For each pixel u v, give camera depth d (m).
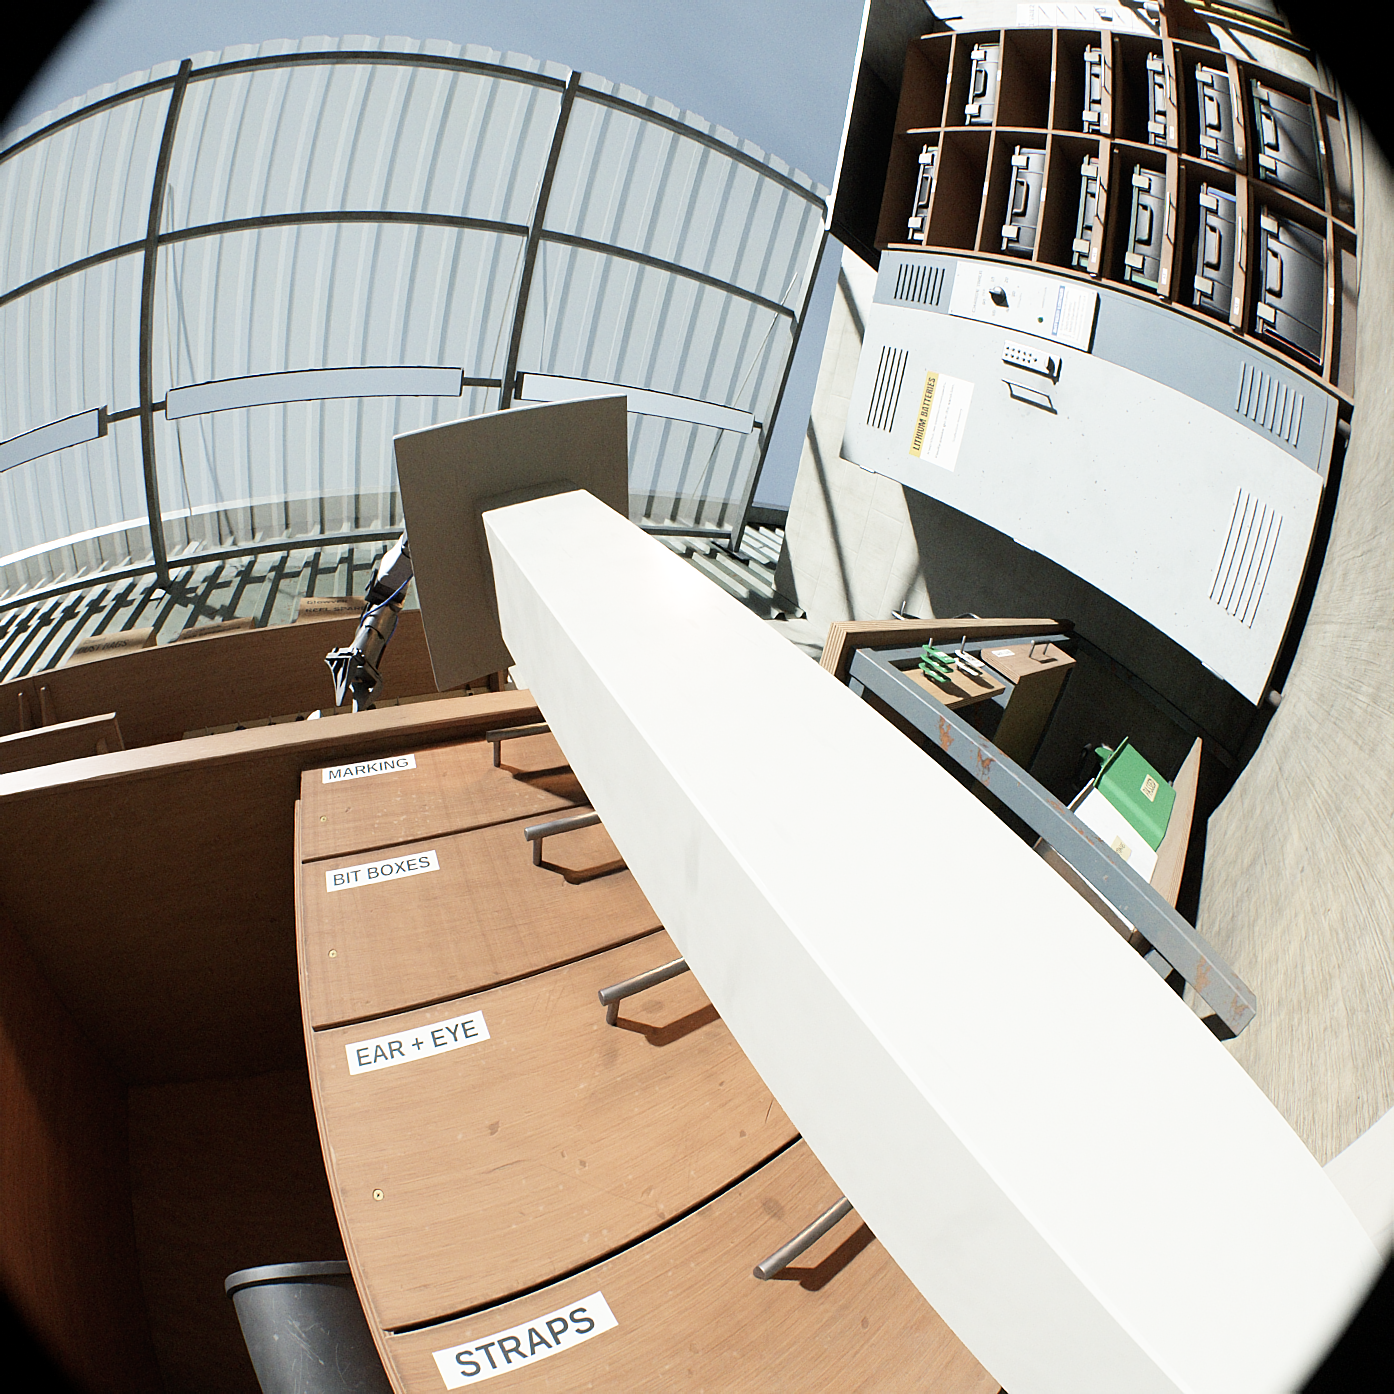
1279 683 0.879
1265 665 0.823
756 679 0.252
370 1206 0.215
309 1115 0.618
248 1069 0.611
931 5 1.308
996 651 1.100
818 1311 0.217
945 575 2.249
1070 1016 0.123
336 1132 0.243
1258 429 0.727
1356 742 0.291
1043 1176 0.090
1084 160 0.936
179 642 1.078
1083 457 1.244
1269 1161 0.059
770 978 0.177
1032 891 0.160
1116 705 1.619
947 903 0.159
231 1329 0.267
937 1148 0.113
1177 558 1.036
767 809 0.192
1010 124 1.141
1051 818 0.595
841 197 1.684
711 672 0.255
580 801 0.565
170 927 0.451
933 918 0.156
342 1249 0.471
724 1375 0.181
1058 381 1.254
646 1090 0.335
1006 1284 0.090
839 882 0.168
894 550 2.473
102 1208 0.225
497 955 0.395
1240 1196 0.057
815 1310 0.218
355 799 0.480
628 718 0.232
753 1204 0.278
